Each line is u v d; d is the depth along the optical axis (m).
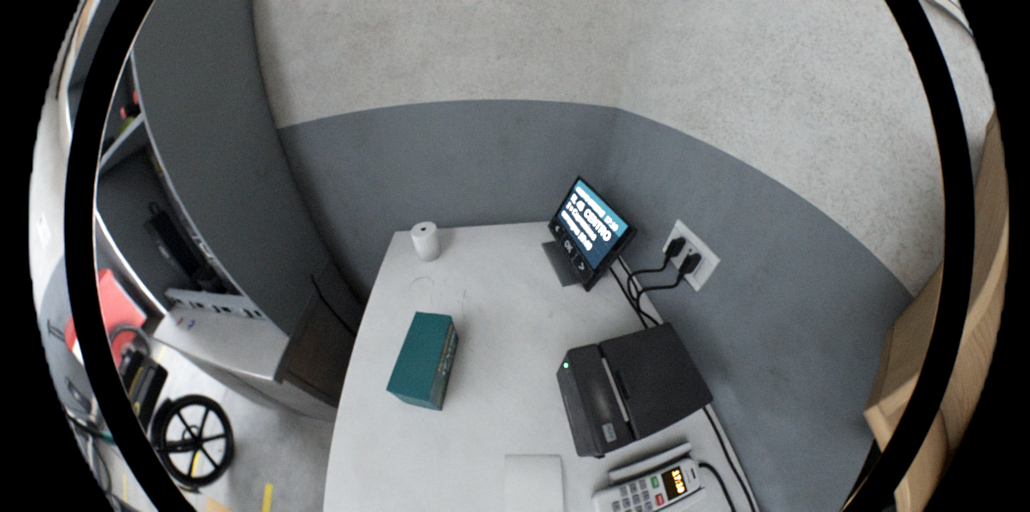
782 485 0.097
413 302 0.448
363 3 0.313
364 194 0.573
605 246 0.438
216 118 0.217
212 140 0.217
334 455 0.196
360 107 0.443
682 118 0.350
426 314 0.345
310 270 0.542
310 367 0.460
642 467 0.204
